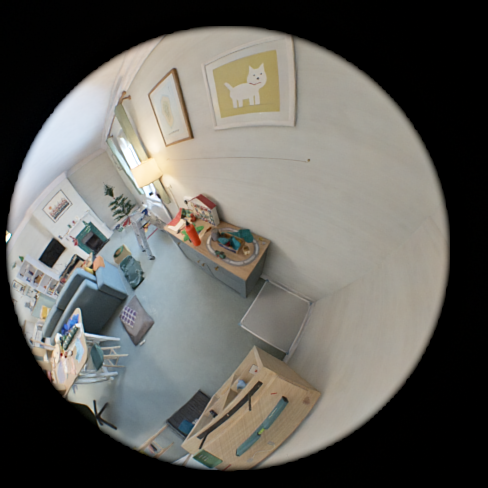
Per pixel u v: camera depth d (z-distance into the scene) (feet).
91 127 2.015
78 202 5.702
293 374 1.559
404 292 0.564
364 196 1.021
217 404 1.529
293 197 1.906
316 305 3.574
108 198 8.683
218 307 4.615
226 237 3.373
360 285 1.712
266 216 2.666
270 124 1.136
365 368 0.555
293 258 3.077
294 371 1.897
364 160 0.736
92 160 5.528
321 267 2.575
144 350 3.580
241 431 0.585
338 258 2.046
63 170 3.169
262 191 2.236
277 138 1.301
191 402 2.244
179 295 5.122
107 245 8.767
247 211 2.931
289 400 0.836
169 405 2.096
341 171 1.065
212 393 2.528
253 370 1.987
